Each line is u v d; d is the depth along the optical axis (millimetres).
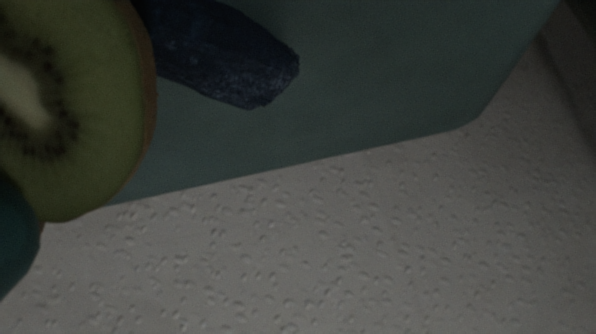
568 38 383
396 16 171
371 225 305
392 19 172
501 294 295
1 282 87
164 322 271
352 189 313
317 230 300
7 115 98
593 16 306
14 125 99
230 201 302
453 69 214
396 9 168
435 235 306
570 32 386
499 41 203
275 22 158
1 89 97
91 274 276
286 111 207
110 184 102
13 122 99
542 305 294
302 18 159
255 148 227
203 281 282
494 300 293
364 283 290
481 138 336
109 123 98
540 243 310
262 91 153
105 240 285
